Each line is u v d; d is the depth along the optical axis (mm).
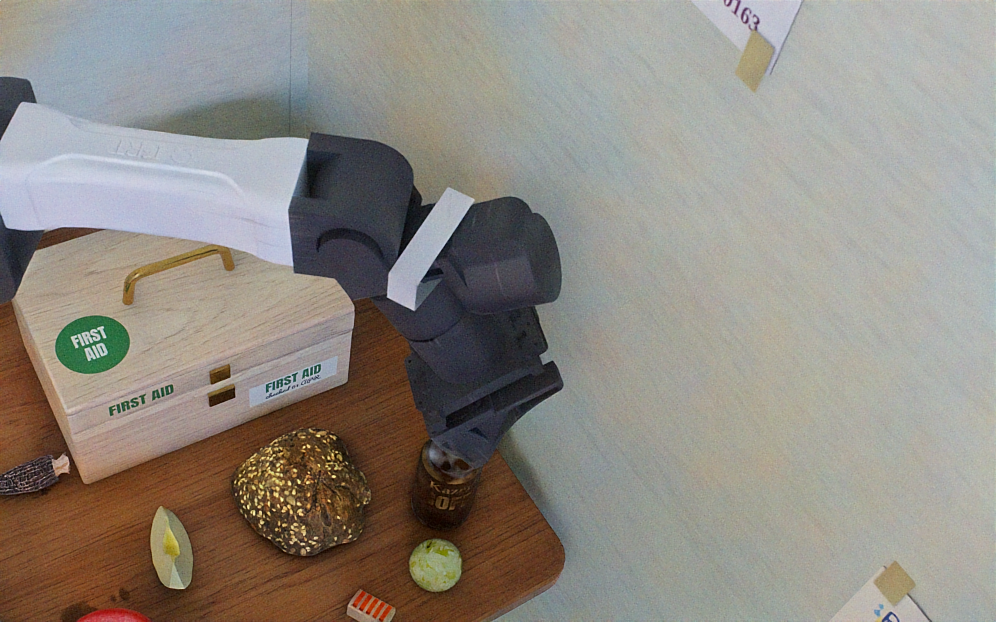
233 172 695
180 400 979
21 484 979
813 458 740
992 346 585
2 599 936
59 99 1079
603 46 771
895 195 603
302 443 1023
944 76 551
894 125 587
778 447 767
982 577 650
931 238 593
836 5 591
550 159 880
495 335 807
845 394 692
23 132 703
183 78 1143
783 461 768
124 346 952
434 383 825
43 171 690
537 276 718
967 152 555
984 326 585
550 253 746
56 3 1001
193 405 995
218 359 962
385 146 719
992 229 559
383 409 1093
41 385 1056
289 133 1288
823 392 709
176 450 1037
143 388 939
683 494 892
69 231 1163
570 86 821
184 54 1121
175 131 1191
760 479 798
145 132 713
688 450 863
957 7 531
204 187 690
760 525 818
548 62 834
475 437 862
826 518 751
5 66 1020
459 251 713
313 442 1027
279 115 1258
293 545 980
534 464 1104
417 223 740
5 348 1073
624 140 789
